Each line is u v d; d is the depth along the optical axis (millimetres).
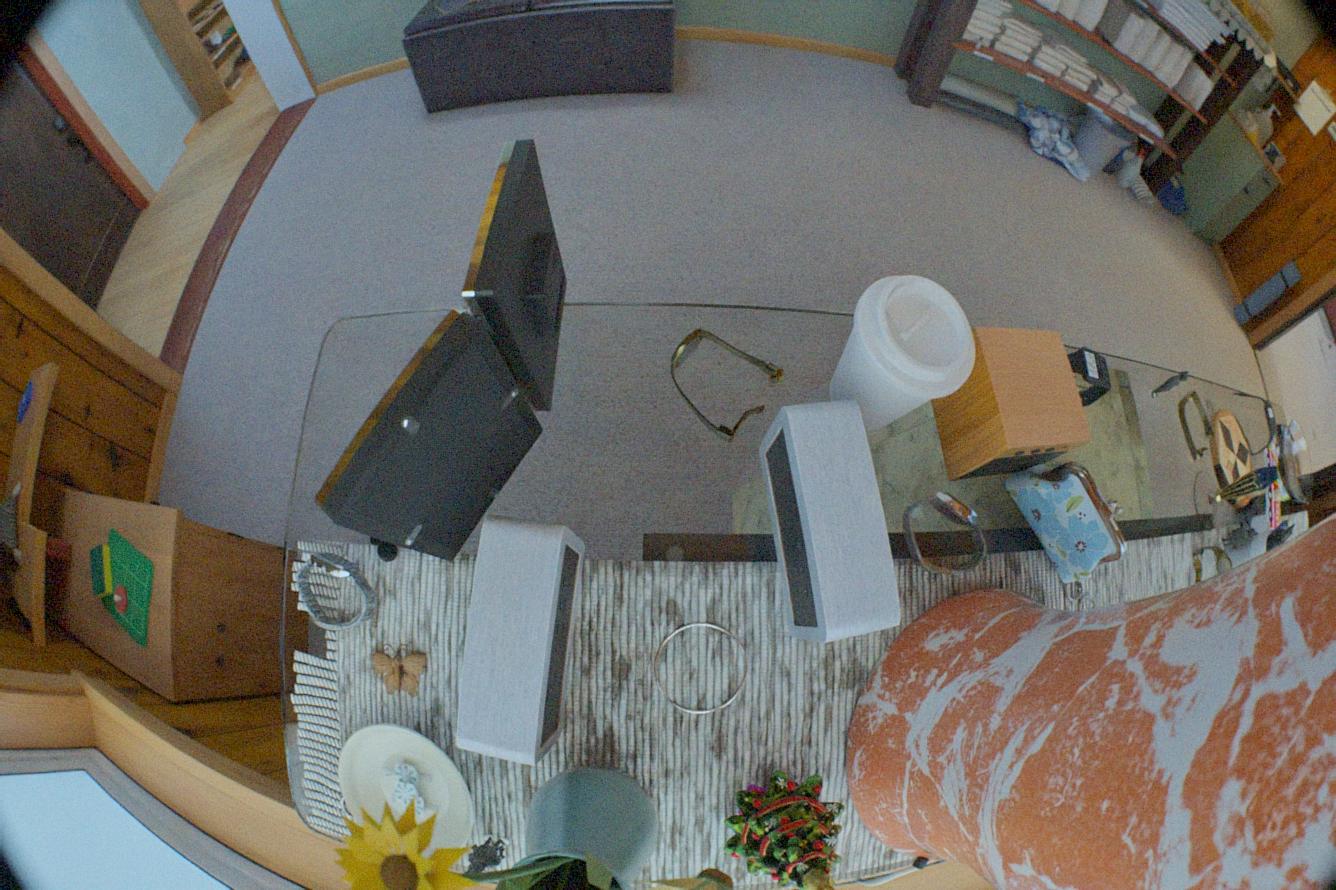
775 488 399
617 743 370
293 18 1163
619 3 1193
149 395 1088
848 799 359
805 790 323
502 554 308
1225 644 98
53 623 517
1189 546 421
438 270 1356
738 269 1374
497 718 281
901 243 1430
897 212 1466
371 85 1656
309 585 385
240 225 1434
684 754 369
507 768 360
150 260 1421
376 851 99
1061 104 1633
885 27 1534
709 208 1431
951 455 426
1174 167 1400
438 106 1518
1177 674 118
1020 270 1439
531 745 278
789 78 1649
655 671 384
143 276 1396
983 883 363
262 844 341
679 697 381
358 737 333
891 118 1613
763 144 1522
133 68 866
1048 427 346
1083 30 993
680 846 346
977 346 367
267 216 1441
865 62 1732
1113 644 180
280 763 522
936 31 1295
